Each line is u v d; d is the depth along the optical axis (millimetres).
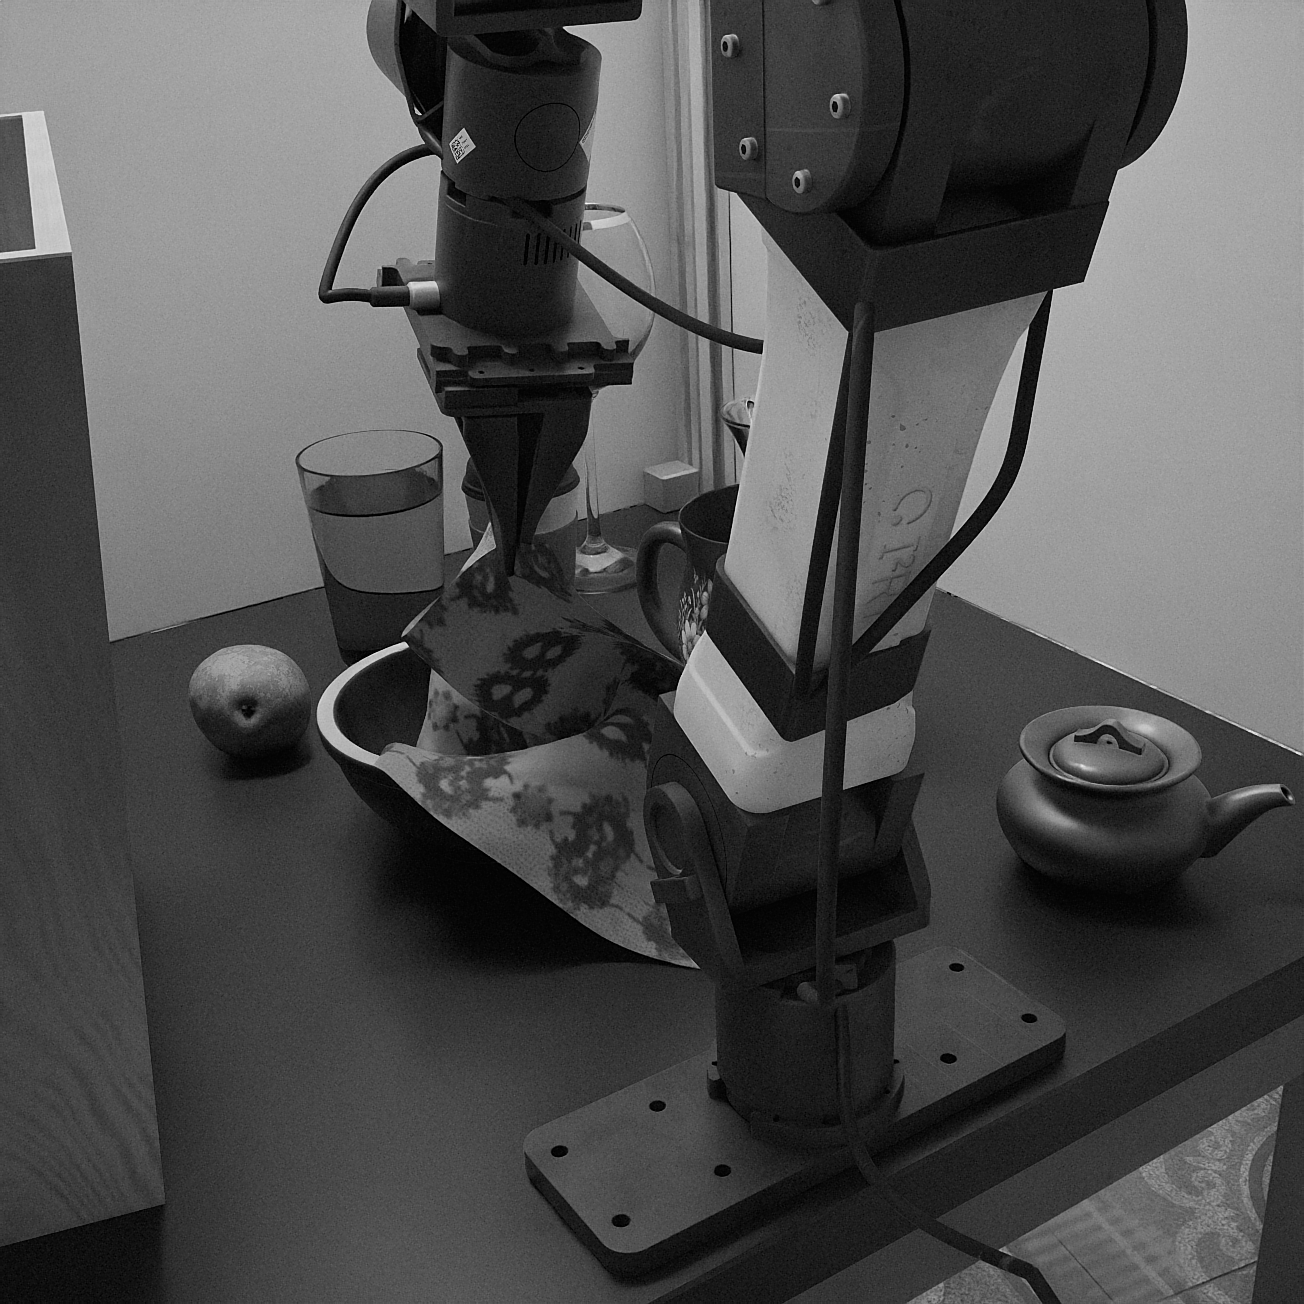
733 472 1184
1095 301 862
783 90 385
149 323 957
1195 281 805
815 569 442
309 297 1004
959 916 713
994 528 973
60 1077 533
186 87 924
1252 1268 1607
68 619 451
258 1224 567
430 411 1073
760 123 397
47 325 409
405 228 1022
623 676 784
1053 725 745
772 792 520
